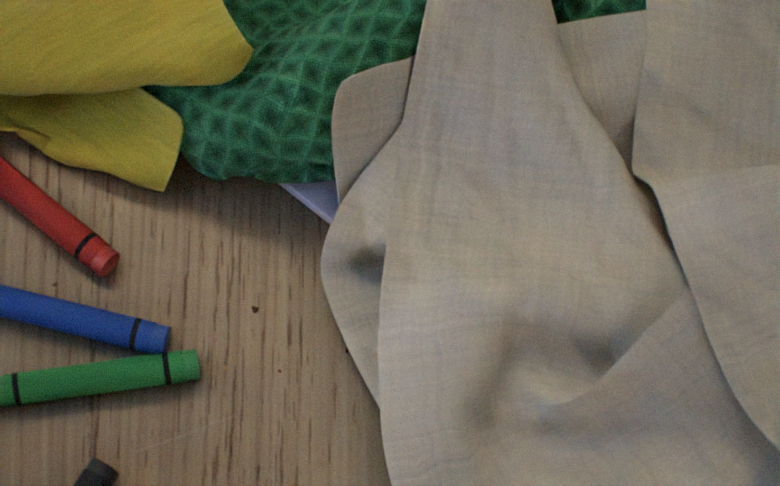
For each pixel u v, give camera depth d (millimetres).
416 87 476
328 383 478
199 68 473
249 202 498
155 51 475
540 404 465
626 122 501
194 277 487
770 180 476
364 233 475
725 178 479
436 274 472
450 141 482
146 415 470
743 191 476
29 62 483
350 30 471
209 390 474
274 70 476
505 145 483
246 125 473
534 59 478
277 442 470
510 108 479
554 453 471
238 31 471
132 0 481
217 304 485
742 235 474
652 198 500
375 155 480
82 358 476
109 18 480
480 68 476
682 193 477
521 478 468
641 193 486
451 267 473
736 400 474
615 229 482
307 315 485
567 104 482
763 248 474
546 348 472
